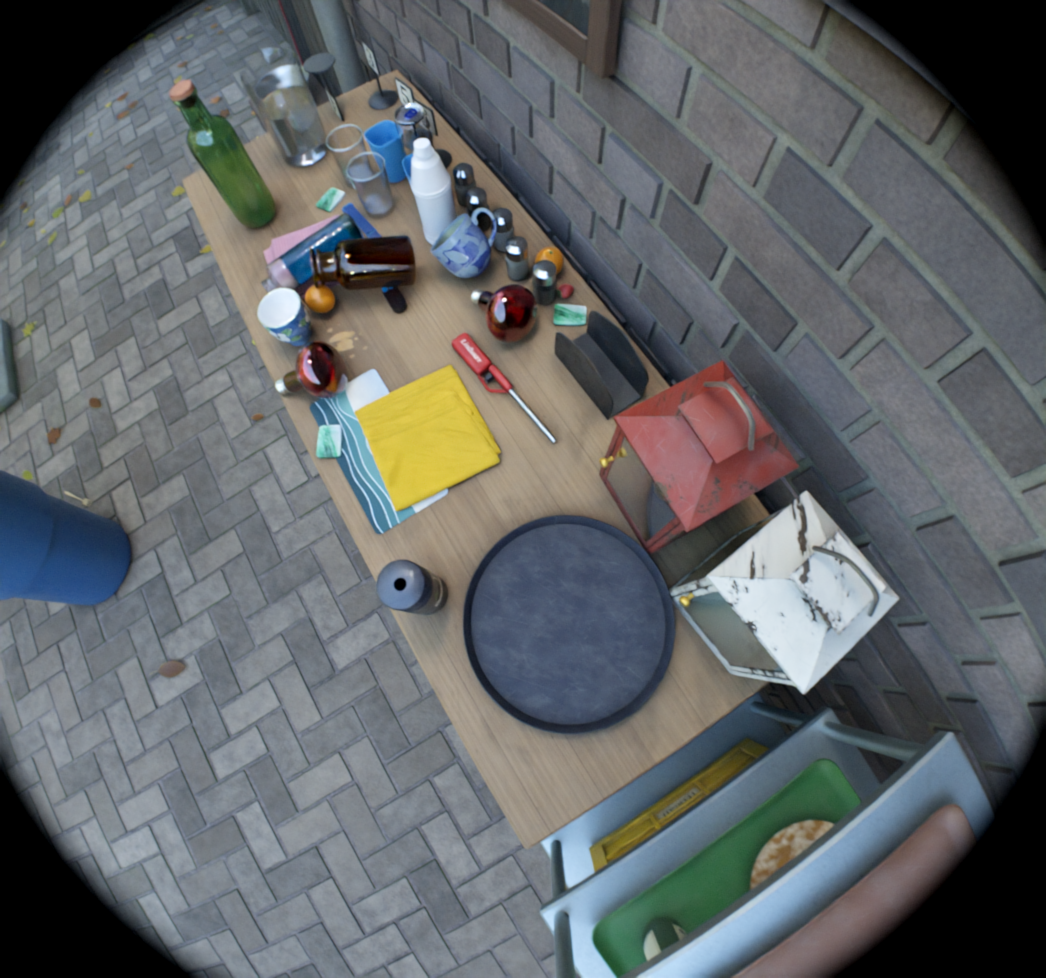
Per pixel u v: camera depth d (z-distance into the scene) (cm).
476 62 83.8
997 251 31.4
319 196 98.7
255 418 185.4
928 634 60.3
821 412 60.0
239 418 186.2
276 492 177.1
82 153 242.8
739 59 41.7
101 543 158.0
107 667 162.0
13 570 123.9
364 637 161.5
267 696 157.4
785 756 75.0
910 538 55.9
